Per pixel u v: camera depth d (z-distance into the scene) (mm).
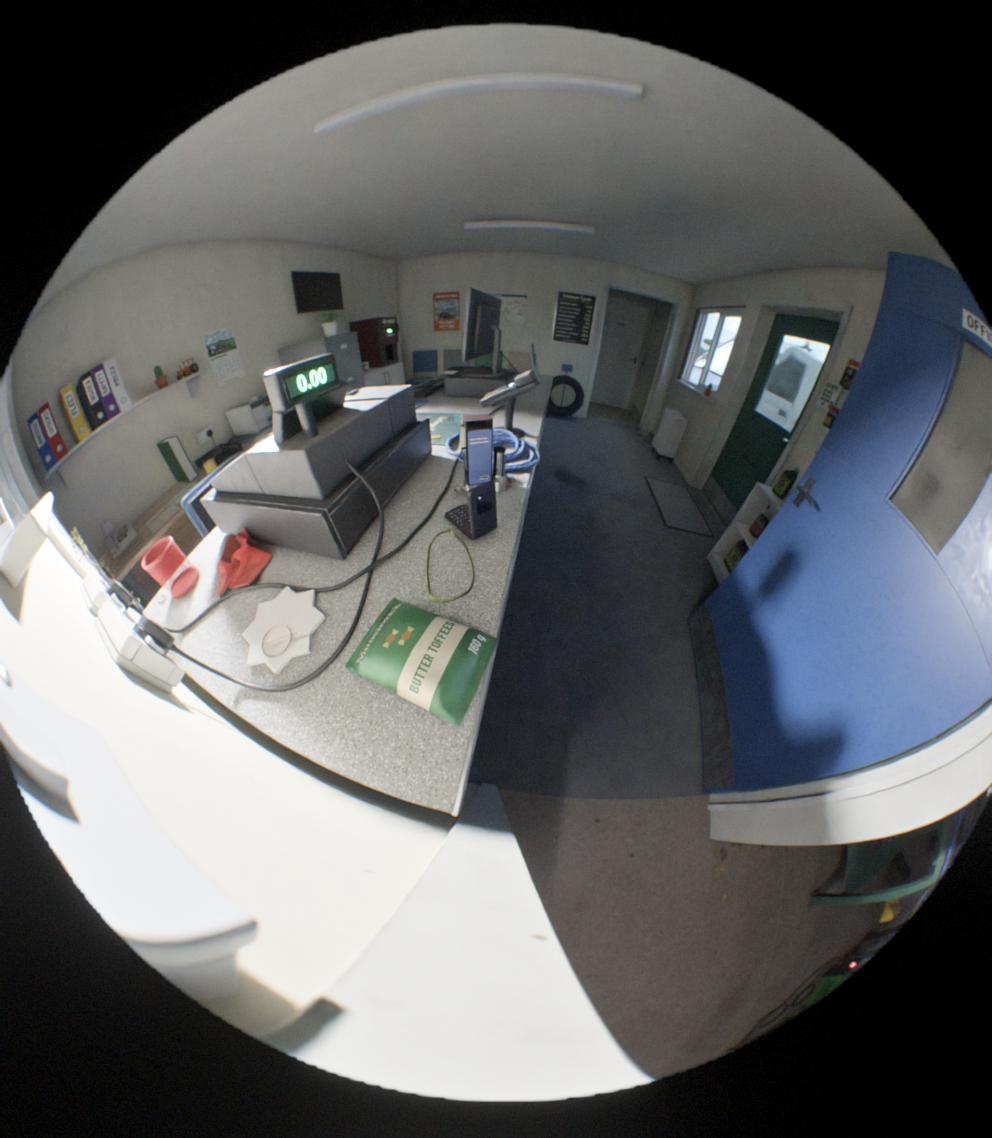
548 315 2901
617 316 3496
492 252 2320
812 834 281
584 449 3024
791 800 418
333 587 364
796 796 413
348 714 256
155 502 925
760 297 1158
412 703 275
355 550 430
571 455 2869
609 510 2182
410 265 2483
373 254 2002
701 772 879
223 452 1329
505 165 613
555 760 966
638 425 3968
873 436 350
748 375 1663
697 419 2523
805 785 403
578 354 3240
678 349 2814
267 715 234
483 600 378
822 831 256
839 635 464
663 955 314
